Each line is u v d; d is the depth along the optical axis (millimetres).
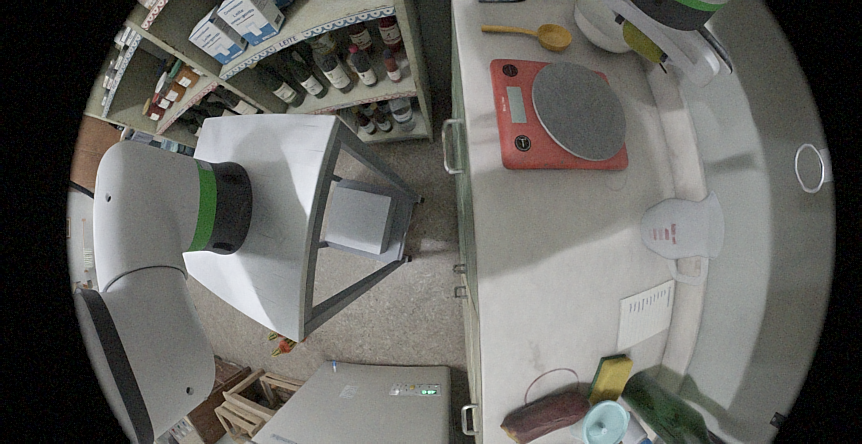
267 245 263
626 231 299
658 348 299
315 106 679
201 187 171
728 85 123
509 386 299
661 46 138
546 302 299
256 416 722
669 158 299
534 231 299
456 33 303
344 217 858
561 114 256
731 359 134
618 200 299
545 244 299
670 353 279
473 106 299
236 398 743
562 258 299
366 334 1179
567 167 276
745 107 105
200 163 176
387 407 794
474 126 299
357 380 983
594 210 299
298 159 263
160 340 59
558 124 256
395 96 695
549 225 299
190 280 1179
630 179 299
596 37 257
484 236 299
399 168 1179
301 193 263
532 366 299
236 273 263
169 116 319
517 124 265
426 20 648
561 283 299
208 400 632
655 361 299
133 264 56
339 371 1048
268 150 263
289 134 263
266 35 303
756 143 104
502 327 299
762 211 112
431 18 640
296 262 263
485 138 299
